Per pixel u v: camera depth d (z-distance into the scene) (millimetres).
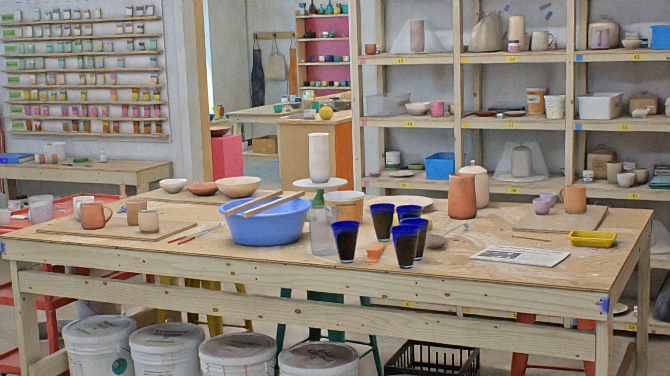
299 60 12817
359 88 5288
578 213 3672
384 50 5612
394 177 5346
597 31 4774
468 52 5256
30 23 6722
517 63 5297
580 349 2808
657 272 5164
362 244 3355
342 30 12683
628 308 5059
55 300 4149
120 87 6535
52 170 6410
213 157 8976
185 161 6406
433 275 2928
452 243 3323
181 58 6270
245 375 3496
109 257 3499
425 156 5642
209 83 12583
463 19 5389
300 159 7947
